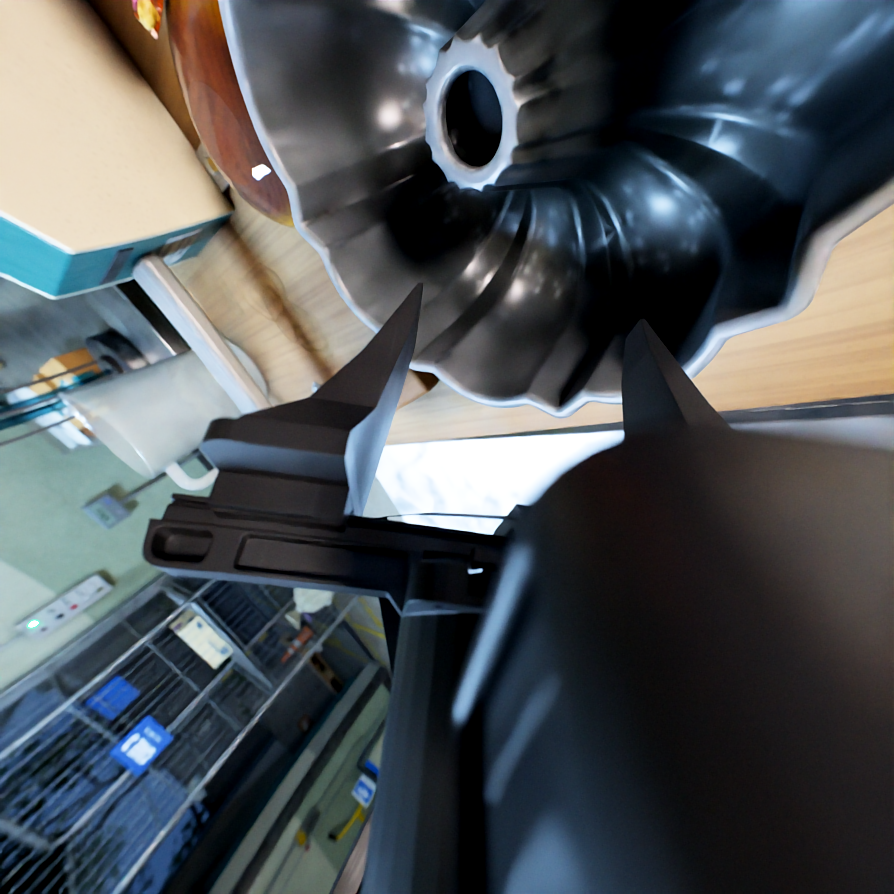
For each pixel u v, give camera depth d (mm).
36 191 366
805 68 199
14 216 357
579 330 271
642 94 208
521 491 522
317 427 93
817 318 242
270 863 4220
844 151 172
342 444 92
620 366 224
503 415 405
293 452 91
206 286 569
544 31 173
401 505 716
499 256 306
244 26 225
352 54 261
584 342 265
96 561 3479
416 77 274
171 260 499
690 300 229
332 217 278
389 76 274
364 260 287
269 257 464
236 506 101
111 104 401
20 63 378
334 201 277
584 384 224
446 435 470
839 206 145
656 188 237
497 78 166
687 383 137
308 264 436
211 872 6570
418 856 76
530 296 300
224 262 515
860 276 228
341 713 4728
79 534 3432
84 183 381
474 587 102
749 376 273
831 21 195
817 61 197
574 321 274
